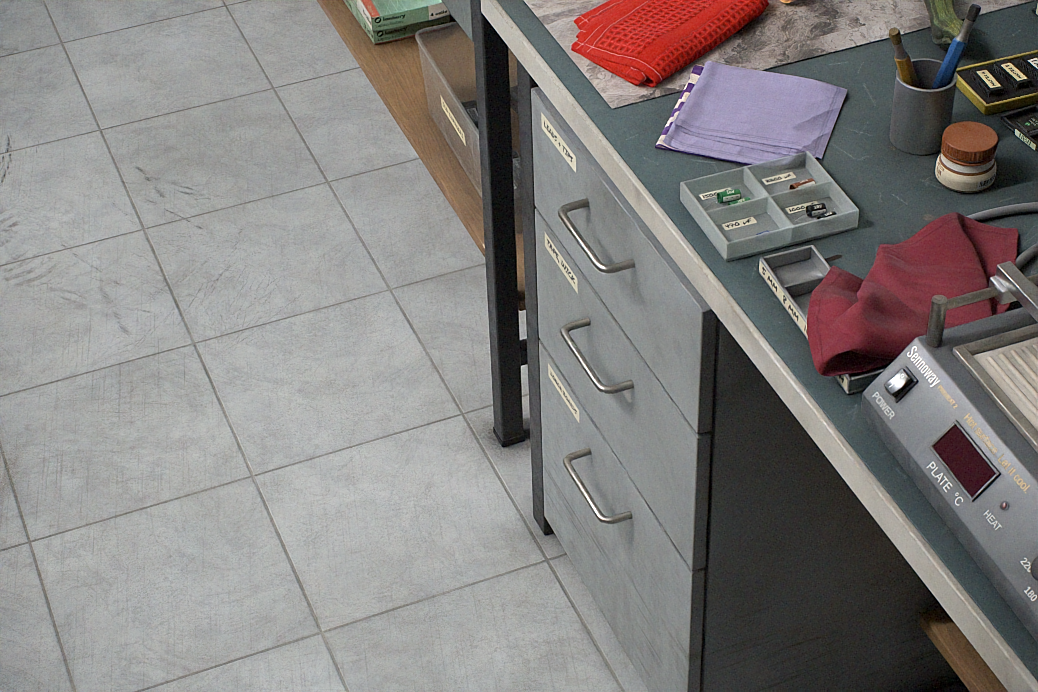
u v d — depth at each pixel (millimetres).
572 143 1981
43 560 2508
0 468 2640
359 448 2649
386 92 2879
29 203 3103
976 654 2127
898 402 1471
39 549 2523
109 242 3019
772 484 1954
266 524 2545
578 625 2397
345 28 3019
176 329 2853
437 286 2912
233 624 2415
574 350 2047
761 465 1930
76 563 2502
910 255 1658
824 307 1566
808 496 1988
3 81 3379
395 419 2692
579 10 1995
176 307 2892
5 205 3101
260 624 2414
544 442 2378
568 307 2141
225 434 2679
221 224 3045
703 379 1825
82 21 3524
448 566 2479
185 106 3302
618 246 1934
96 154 3202
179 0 3570
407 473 2610
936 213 1719
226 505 2574
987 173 1730
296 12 3526
